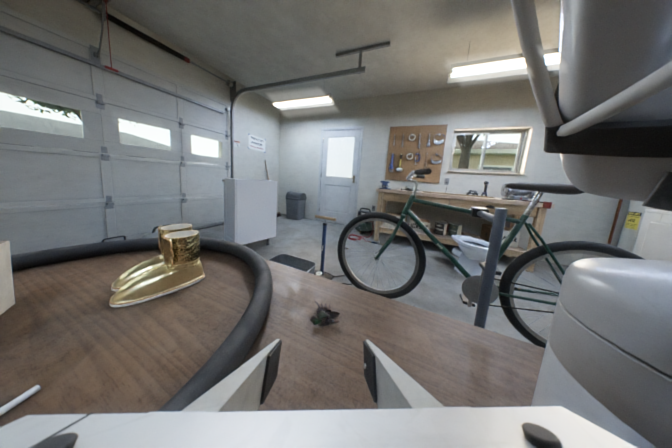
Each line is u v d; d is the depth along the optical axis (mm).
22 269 370
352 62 2430
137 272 344
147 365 210
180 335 251
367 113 3420
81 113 1741
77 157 1752
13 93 1443
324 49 2224
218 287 360
